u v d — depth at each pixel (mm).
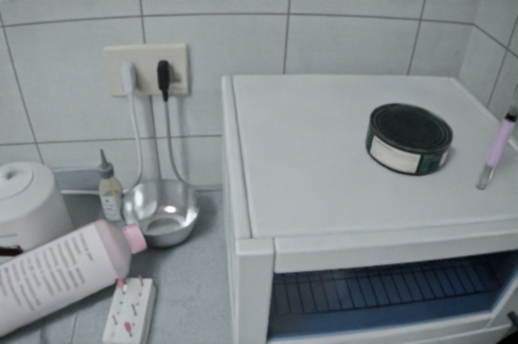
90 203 691
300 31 584
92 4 527
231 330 521
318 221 342
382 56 620
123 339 479
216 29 570
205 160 710
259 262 322
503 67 535
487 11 557
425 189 378
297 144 426
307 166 398
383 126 403
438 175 395
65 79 590
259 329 385
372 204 360
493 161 357
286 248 319
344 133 445
